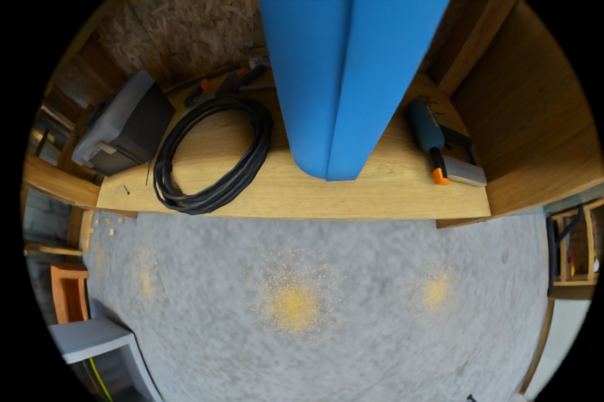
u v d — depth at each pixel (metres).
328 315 0.382
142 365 0.218
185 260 0.418
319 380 0.310
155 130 0.258
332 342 0.355
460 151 0.273
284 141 0.270
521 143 0.188
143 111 0.202
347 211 0.234
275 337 0.359
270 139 0.247
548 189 0.079
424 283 0.397
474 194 0.242
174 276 0.399
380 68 0.069
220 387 0.276
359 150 0.164
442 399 0.212
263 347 0.347
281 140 0.270
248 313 0.380
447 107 0.321
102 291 0.320
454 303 0.366
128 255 0.405
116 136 0.148
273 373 0.317
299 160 0.224
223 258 0.425
